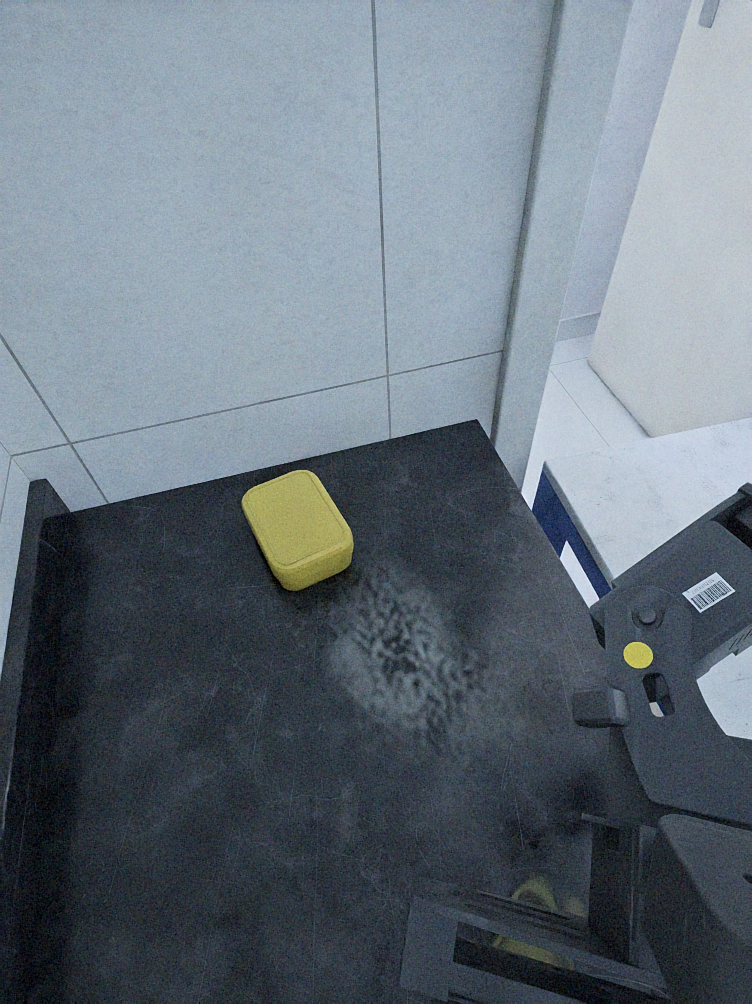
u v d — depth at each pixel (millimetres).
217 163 394
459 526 546
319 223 441
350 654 470
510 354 570
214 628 491
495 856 376
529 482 1659
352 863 378
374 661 465
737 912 108
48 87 343
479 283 517
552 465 679
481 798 398
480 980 176
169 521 568
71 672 473
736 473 657
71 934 363
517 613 485
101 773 422
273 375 531
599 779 402
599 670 451
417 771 411
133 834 396
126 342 470
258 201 418
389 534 544
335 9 351
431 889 198
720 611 206
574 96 410
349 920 359
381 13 358
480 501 564
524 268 502
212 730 437
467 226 474
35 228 394
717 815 177
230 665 469
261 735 432
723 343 1382
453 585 505
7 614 450
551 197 460
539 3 377
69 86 345
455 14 369
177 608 505
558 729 424
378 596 502
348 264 471
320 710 442
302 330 504
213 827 396
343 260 467
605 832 200
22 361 459
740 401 1374
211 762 422
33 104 347
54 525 535
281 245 445
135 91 355
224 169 397
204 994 341
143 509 579
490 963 198
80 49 335
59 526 546
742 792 177
